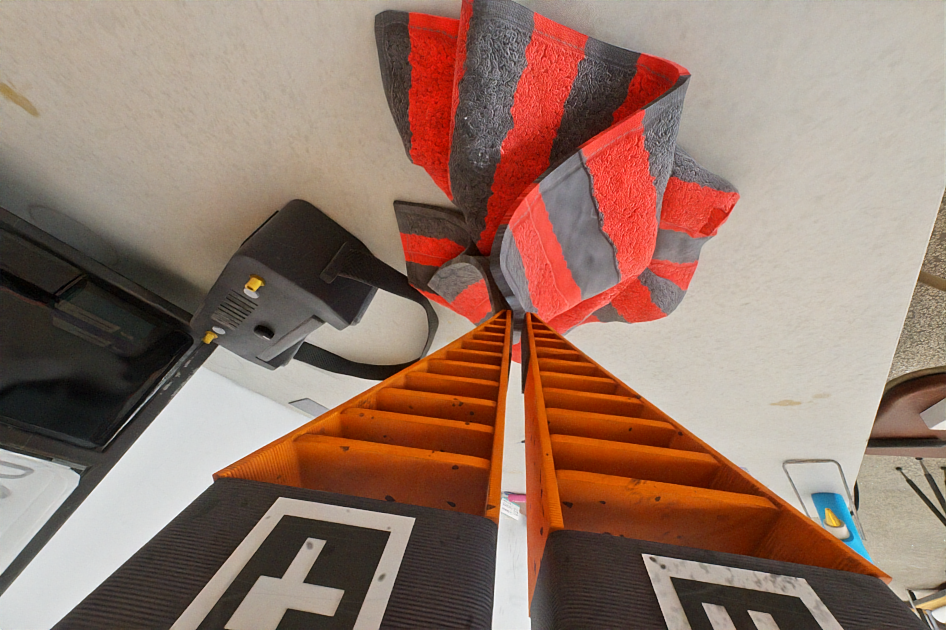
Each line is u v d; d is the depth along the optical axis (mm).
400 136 174
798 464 392
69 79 191
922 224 163
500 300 160
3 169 261
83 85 192
